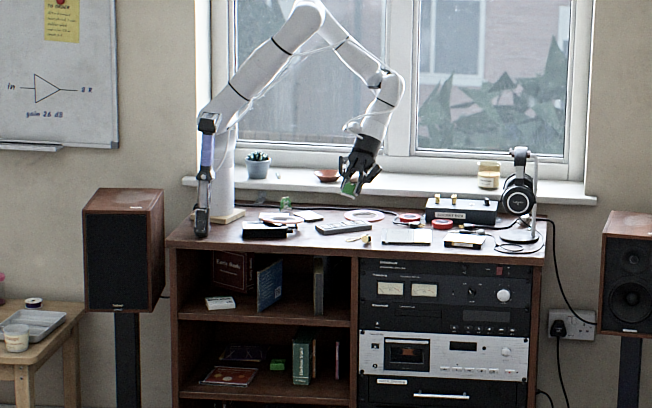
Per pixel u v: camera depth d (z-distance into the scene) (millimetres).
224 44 4642
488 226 4359
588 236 4599
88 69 4470
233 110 4203
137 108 4510
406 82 4667
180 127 4523
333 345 4647
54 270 4638
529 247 4197
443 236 4263
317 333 4390
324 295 4376
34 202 4584
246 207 4464
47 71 4472
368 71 4211
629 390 4401
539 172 4735
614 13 4429
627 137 4521
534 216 4262
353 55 4189
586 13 4610
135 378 4407
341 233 4243
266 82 4190
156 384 4728
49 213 4593
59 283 4648
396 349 4231
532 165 4730
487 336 4188
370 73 4215
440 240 4222
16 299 4625
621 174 4550
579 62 4648
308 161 4732
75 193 4577
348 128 4191
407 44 4638
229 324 4633
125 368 4396
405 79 4665
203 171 4084
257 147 4738
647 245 4210
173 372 4206
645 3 4422
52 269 4637
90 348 4700
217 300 4241
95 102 4494
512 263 4112
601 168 4546
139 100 4504
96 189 4573
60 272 4639
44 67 4469
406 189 4531
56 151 4545
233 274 4367
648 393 4724
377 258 4134
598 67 4469
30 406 4229
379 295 4154
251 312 4200
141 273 4235
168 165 4553
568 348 4689
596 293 4644
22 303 4592
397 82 4230
